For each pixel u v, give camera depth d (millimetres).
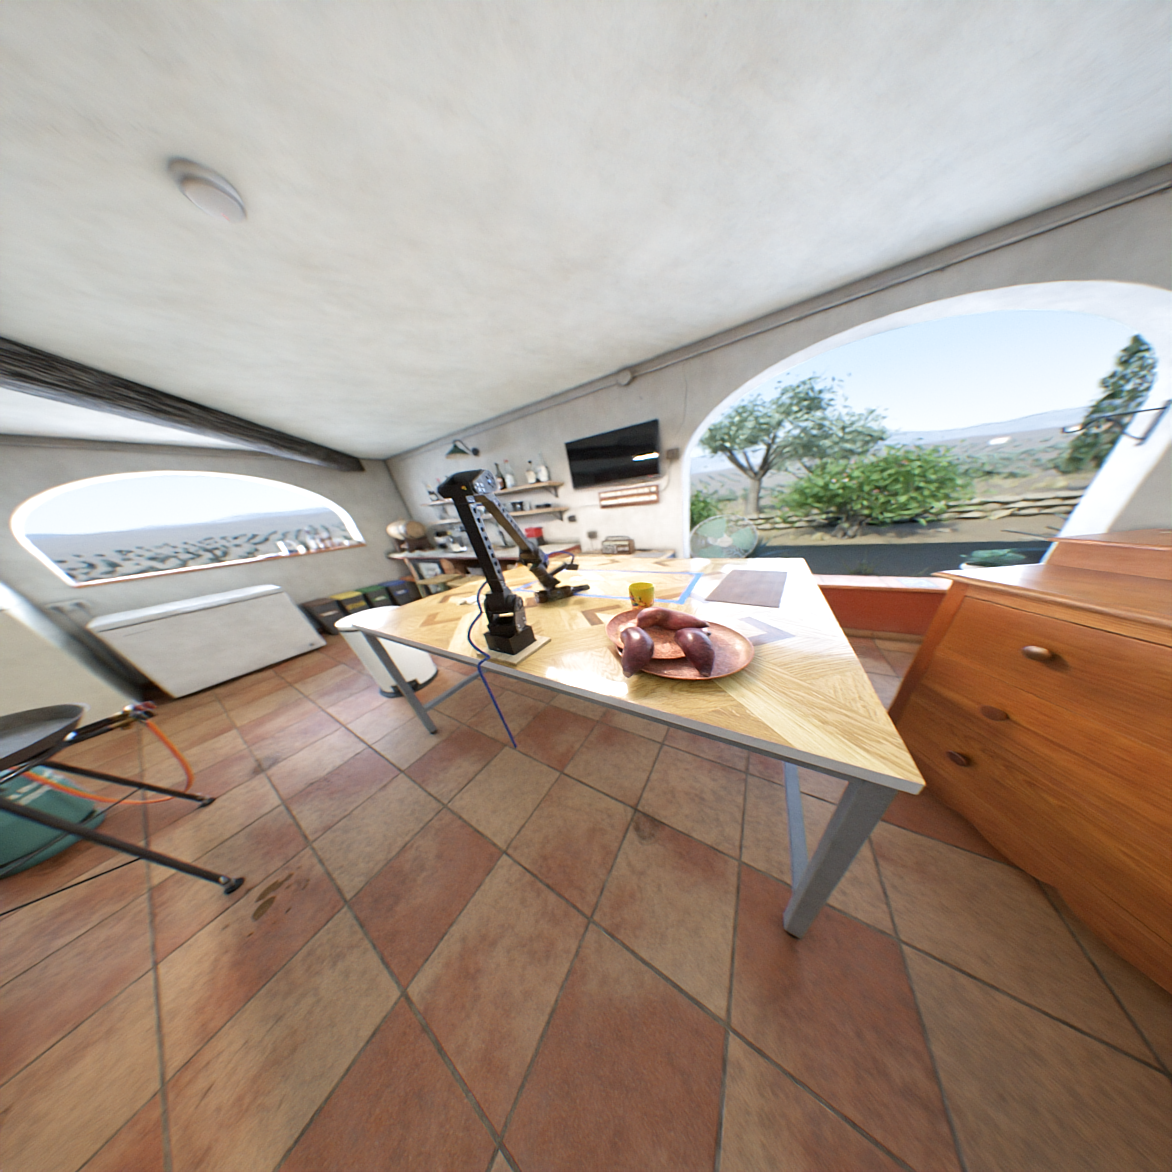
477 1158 476
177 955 754
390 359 1418
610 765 1163
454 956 699
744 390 1648
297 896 851
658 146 678
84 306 935
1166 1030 518
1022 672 654
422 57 511
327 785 1215
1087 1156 432
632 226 869
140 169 618
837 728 408
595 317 1272
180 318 1026
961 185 855
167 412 1468
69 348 1110
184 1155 504
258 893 868
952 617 774
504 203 765
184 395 1538
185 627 2011
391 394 1792
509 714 1524
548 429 2245
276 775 1297
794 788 837
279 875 909
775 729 417
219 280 896
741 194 810
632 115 619
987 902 691
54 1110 559
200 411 1637
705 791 1021
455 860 897
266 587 2441
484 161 670
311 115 566
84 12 434
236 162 624
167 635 1953
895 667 1557
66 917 862
